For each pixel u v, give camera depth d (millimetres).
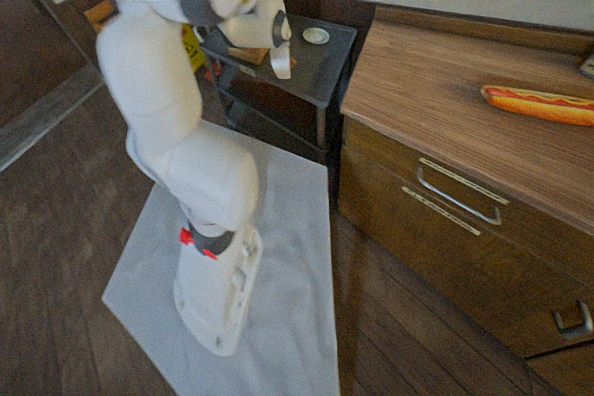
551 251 535
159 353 479
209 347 462
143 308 522
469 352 853
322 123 816
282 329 462
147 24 263
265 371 439
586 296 547
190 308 498
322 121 810
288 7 1181
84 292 1144
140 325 507
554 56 677
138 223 629
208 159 349
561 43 669
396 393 826
